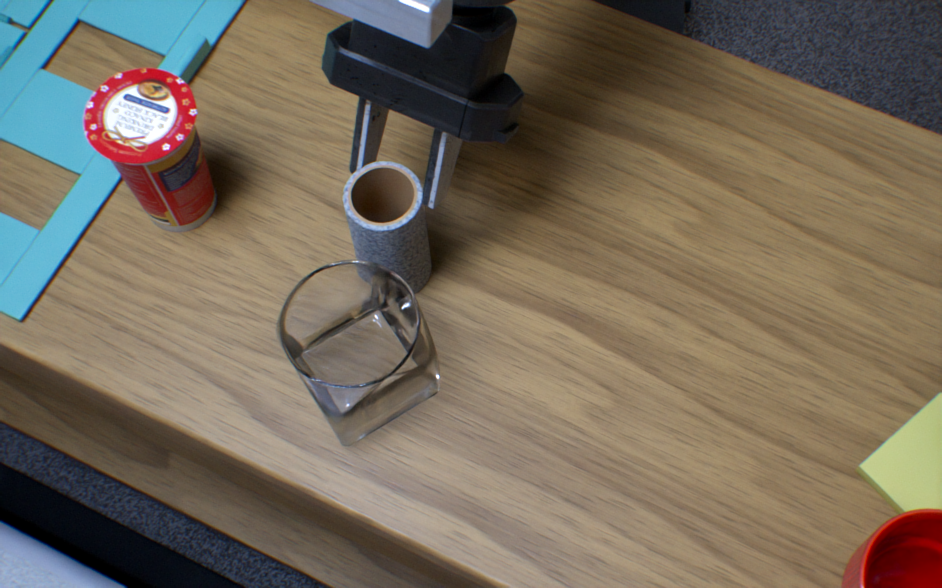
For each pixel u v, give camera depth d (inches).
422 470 31.72
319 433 32.16
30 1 37.54
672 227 34.44
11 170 35.46
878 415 32.16
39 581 37.22
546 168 35.26
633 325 33.27
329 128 35.89
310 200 34.94
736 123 35.77
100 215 34.83
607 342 33.08
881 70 71.24
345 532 34.73
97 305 33.72
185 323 33.47
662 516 31.16
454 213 34.71
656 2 65.17
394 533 31.12
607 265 34.00
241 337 33.28
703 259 34.03
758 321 33.27
